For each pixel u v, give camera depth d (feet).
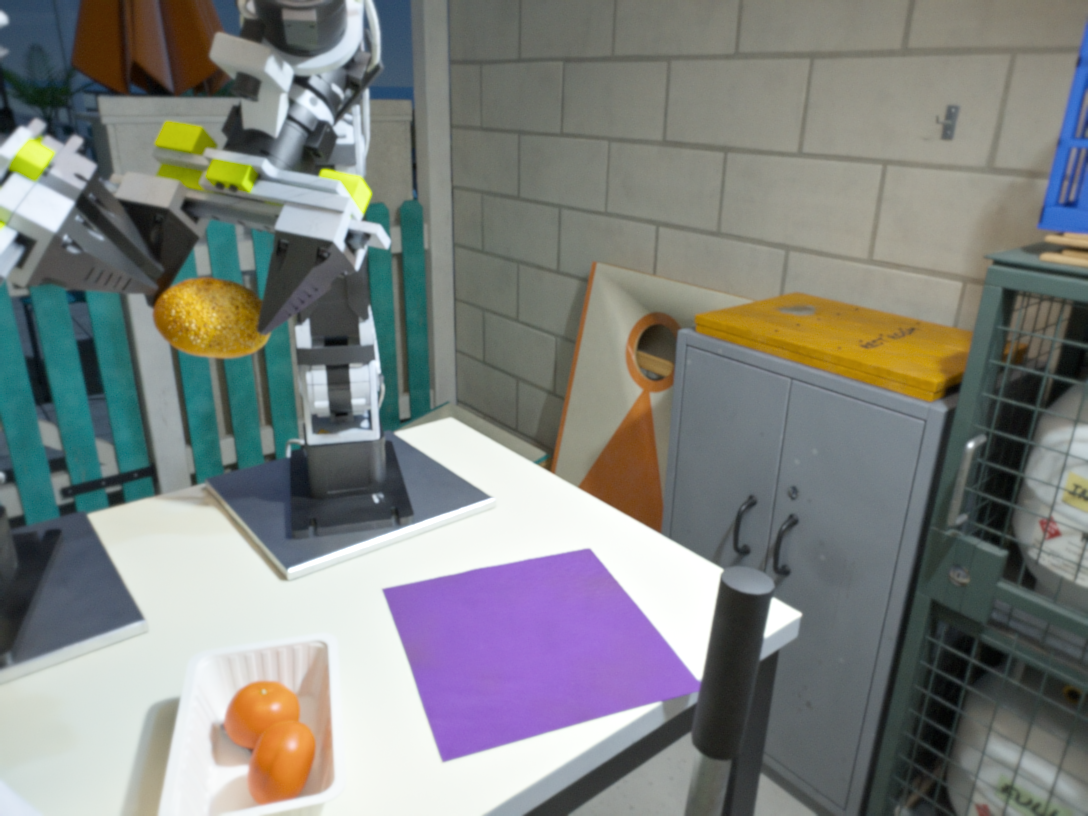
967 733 4.640
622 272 7.202
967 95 4.871
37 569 2.495
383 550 2.772
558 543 2.836
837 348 4.572
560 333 8.410
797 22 5.620
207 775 1.826
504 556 2.750
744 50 5.993
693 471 5.457
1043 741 4.233
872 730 4.773
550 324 8.507
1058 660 3.856
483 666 2.220
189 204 1.782
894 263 5.451
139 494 8.230
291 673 2.094
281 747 1.721
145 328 7.709
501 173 8.602
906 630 4.588
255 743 1.872
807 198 5.854
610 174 7.344
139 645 2.281
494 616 2.431
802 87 5.696
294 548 2.696
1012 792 4.329
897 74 5.166
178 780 1.675
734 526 5.078
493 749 1.947
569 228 7.943
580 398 7.634
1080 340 4.559
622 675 2.196
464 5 8.472
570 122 7.610
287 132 1.738
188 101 7.667
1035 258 3.632
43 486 7.636
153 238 1.744
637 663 2.243
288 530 2.804
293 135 1.746
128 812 1.760
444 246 9.548
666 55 6.569
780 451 4.860
